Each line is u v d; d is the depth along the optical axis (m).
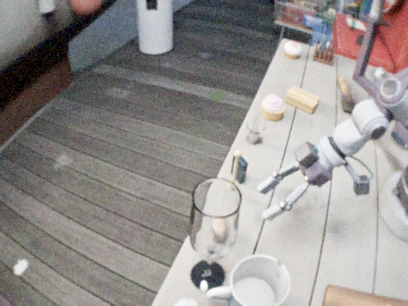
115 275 1.269
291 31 3.510
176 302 0.422
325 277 0.453
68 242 1.367
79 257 1.316
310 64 1.006
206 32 3.278
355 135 0.338
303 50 1.090
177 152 1.866
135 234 1.439
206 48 2.954
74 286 1.202
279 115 0.737
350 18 1.583
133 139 1.936
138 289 1.230
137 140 1.931
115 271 1.283
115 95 2.296
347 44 1.229
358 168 0.642
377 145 0.706
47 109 2.157
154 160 1.809
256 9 4.087
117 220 1.491
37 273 1.218
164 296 0.428
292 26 2.683
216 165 1.801
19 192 1.561
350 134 0.342
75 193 1.595
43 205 1.514
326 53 1.024
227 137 1.984
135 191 1.634
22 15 1.894
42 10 1.971
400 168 0.647
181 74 2.550
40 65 3.062
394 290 0.421
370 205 0.565
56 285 1.190
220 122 2.092
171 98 2.280
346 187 0.600
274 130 0.725
